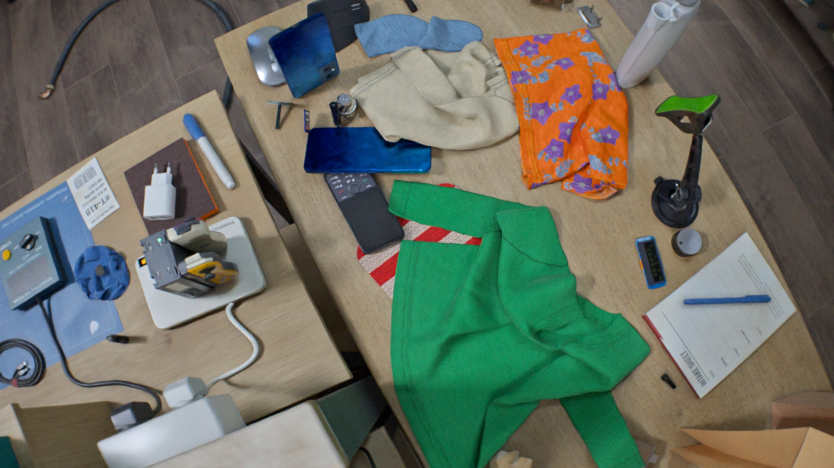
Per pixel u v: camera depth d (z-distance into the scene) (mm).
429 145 747
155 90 1589
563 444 683
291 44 653
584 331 702
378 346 709
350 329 714
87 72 1606
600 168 739
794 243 1514
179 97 1583
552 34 813
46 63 1617
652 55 693
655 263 733
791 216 1533
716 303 713
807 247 1512
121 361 656
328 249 736
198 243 612
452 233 739
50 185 709
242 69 795
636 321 721
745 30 1687
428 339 692
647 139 781
